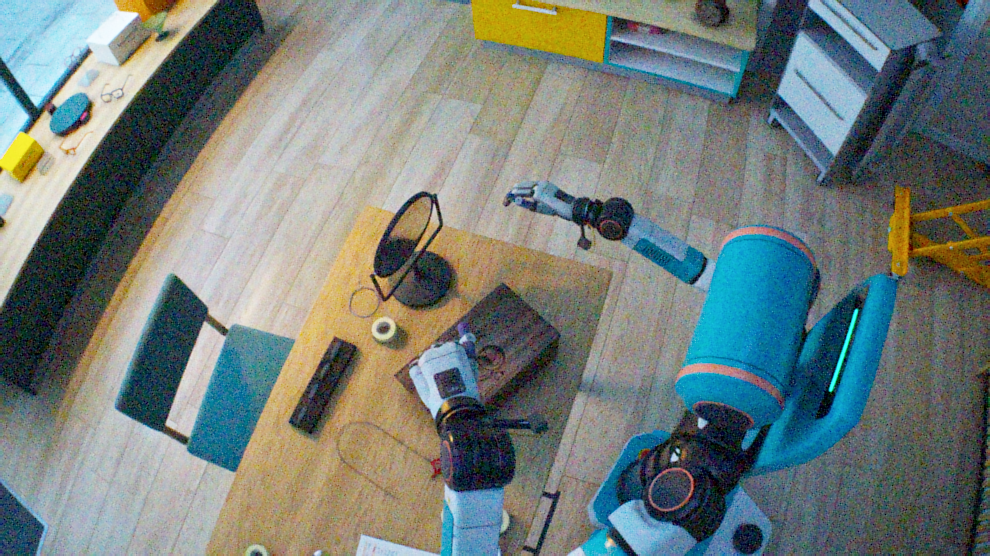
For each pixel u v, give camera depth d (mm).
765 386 573
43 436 2008
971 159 2433
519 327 1230
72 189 2102
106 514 1849
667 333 2110
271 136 2700
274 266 2347
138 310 2288
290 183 2548
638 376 2041
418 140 2611
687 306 2155
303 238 2402
